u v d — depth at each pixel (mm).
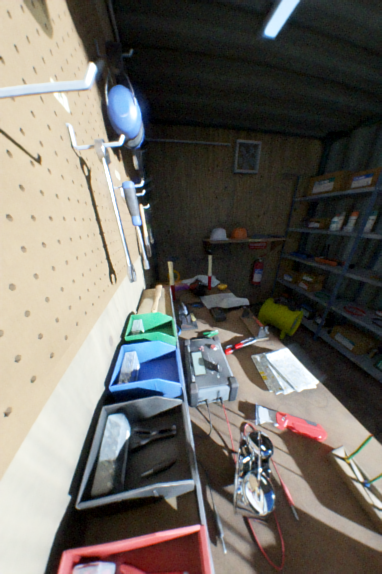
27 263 125
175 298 1046
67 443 170
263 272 2370
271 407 430
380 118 1267
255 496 208
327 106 1204
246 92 1091
